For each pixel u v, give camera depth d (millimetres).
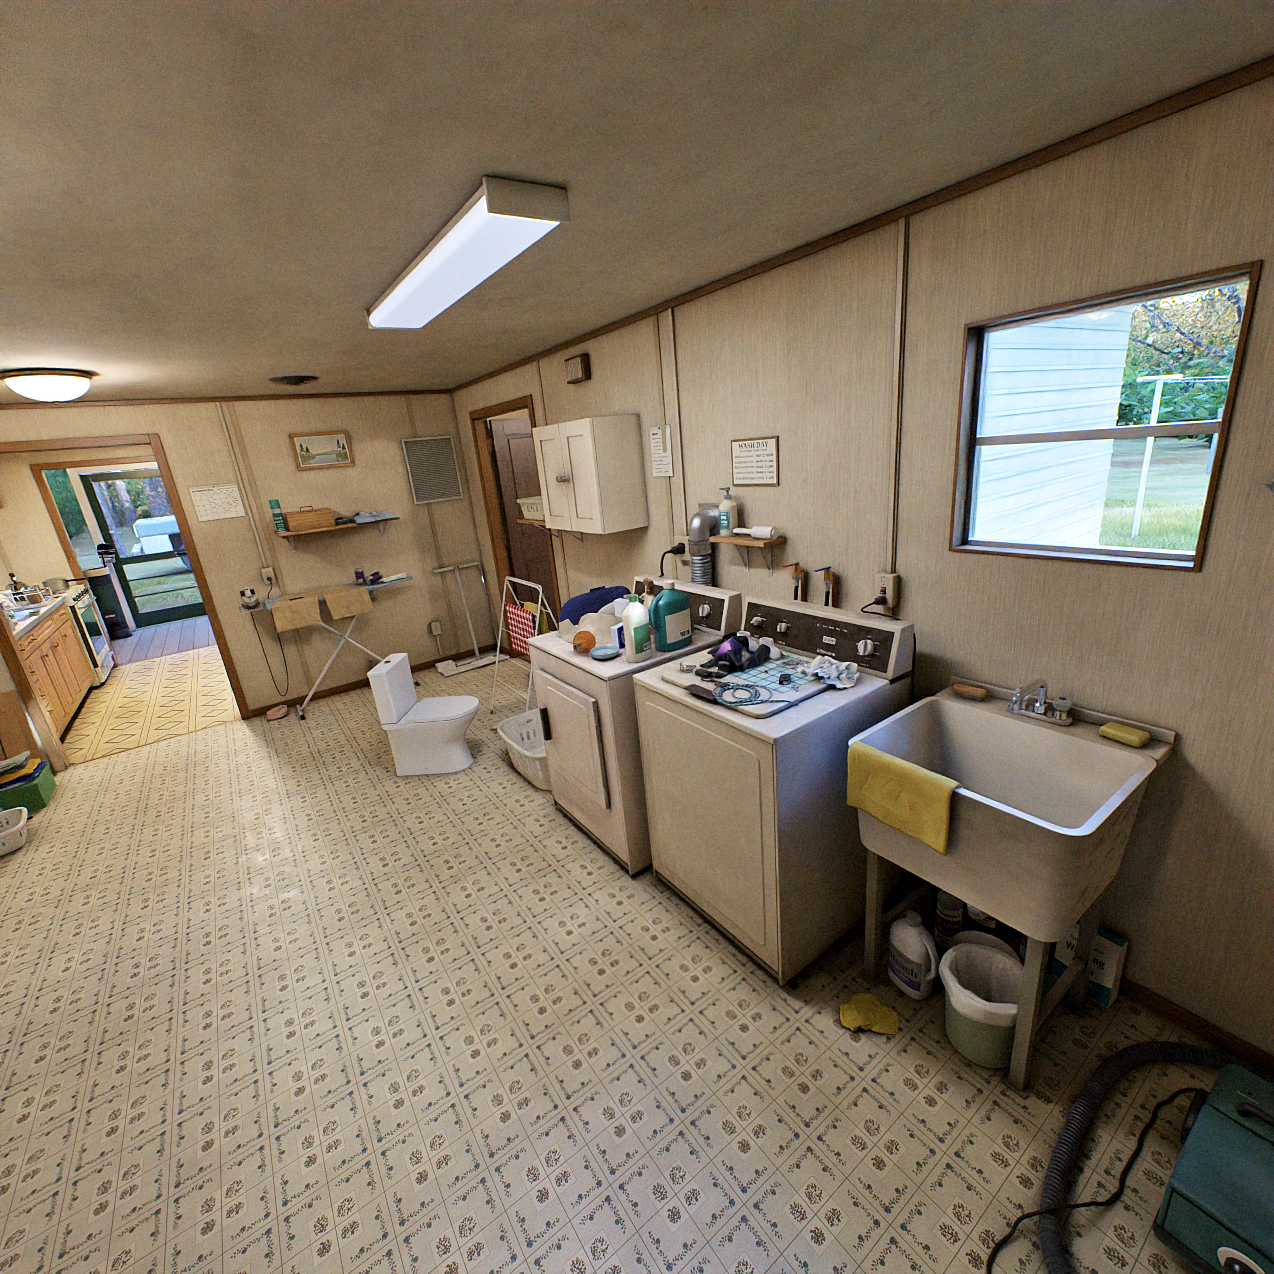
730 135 1225
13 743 3772
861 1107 1568
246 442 4229
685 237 1815
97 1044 1970
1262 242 1207
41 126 972
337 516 4656
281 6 776
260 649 4537
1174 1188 1181
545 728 2699
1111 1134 1457
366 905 2479
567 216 1406
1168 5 953
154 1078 1836
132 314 2028
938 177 1550
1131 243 1365
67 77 866
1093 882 1421
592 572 3795
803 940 1920
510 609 3987
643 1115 1600
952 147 1384
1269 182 1180
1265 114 1163
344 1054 1851
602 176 1352
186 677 5739
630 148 1238
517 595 5234
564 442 3079
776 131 1228
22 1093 1830
